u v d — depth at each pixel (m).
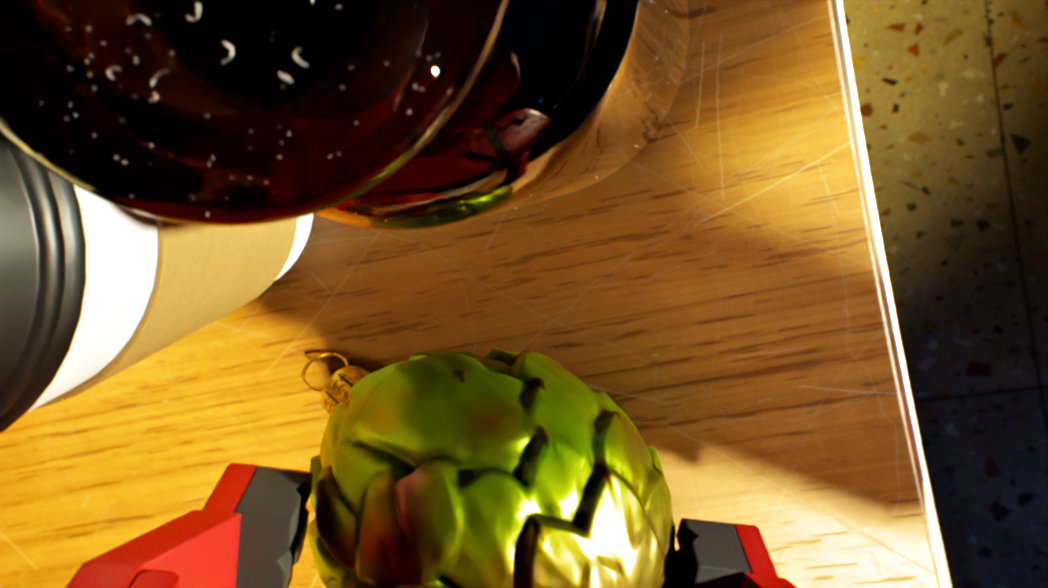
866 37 0.890
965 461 0.931
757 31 0.200
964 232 0.899
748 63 0.201
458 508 0.158
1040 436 0.913
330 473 0.177
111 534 0.253
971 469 0.931
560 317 0.219
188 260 0.163
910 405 0.207
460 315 0.224
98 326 0.144
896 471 0.208
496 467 0.164
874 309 0.204
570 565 0.158
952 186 0.895
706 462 0.217
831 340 0.207
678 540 0.184
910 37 0.883
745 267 0.208
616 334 0.217
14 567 0.260
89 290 0.138
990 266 0.899
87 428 0.249
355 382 0.216
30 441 0.253
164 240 0.154
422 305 0.225
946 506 0.941
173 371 0.242
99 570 0.143
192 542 0.153
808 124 0.201
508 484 0.159
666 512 0.177
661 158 0.208
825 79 0.199
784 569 0.217
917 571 0.211
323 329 0.232
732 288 0.209
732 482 0.216
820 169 0.202
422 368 0.184
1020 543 0.932
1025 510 0.927
